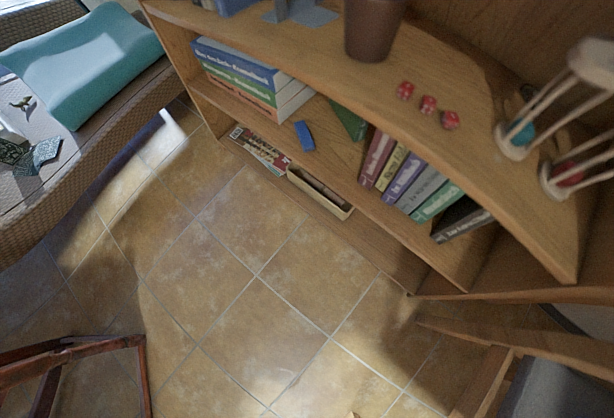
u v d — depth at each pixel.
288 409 0.646
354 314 0.744
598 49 0.130
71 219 0.811
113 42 0.618
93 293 0.724
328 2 0.323
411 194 0.401
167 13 0.322
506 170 0.230
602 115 0.250
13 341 0.658
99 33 0.626
